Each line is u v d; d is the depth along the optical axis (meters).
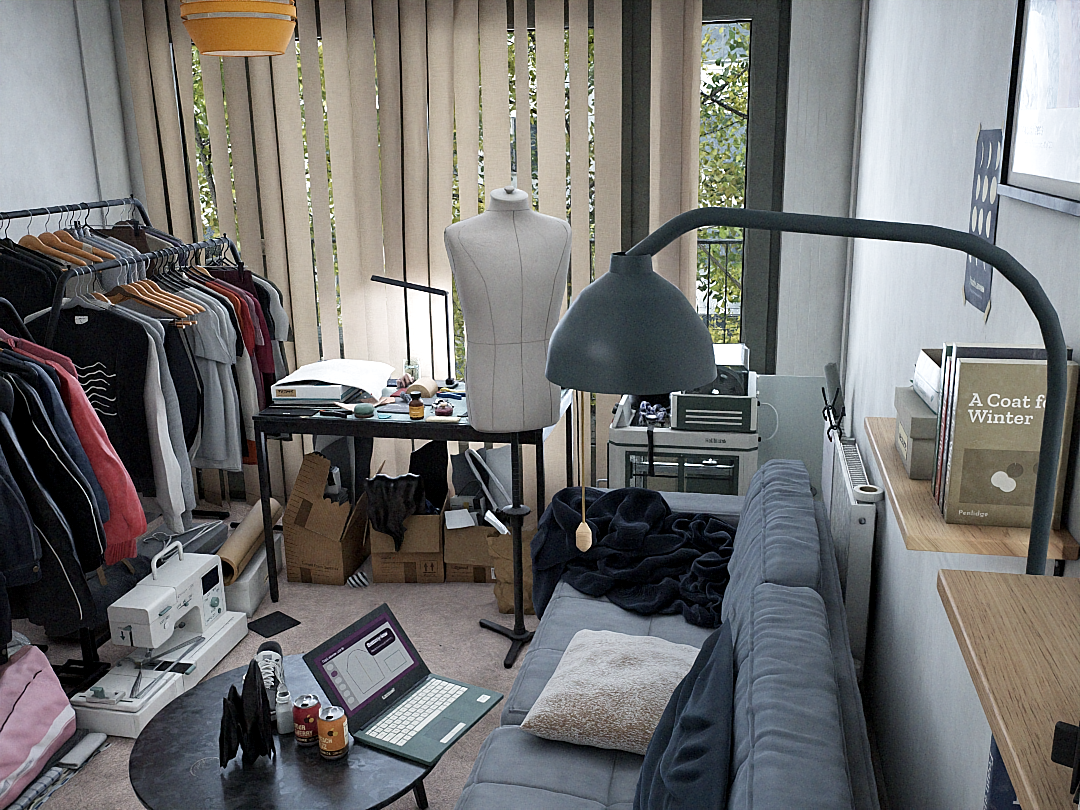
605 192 4.089
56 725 2.880
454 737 2.294
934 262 2.166
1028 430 1.179
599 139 4.050
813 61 3.896
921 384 1.436
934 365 1.385
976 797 1.617
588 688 2.225
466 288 3.116
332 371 3.868
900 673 2.420
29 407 2.618
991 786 0.817
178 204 4.486
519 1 3.942
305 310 4.492
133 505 2.899
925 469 1.375
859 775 1.737
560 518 3.109
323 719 2.215
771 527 2.394
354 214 4.319
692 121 3.932
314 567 4.022
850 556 2.816
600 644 2.397
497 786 2.088
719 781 1.528
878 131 3.261
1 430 2.519
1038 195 1.322
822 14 3.846
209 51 2.720
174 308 3.473
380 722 2.358
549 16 3.953
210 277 3.842
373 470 4.614
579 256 4.160
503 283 3.092
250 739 2.185
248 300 3.831
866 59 3.713
